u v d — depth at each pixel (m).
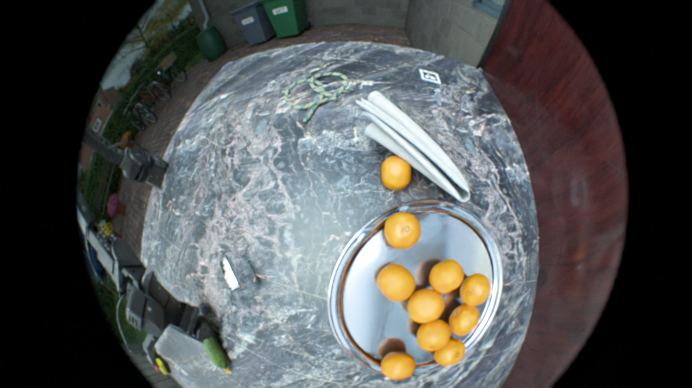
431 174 0.241
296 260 0.272
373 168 0.326
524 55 0.206
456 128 0.362
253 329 0.224
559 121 0.168
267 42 2.163
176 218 0.295
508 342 0.179
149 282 0.107
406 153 0.254
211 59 2.175
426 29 1.209
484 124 0.373
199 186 0.322
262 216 0.298
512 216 0.286
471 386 0.145
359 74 0.430
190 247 0.272
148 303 0.078
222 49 2.174
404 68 0.448
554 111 0.177
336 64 0.455
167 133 1.506
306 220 0.295
